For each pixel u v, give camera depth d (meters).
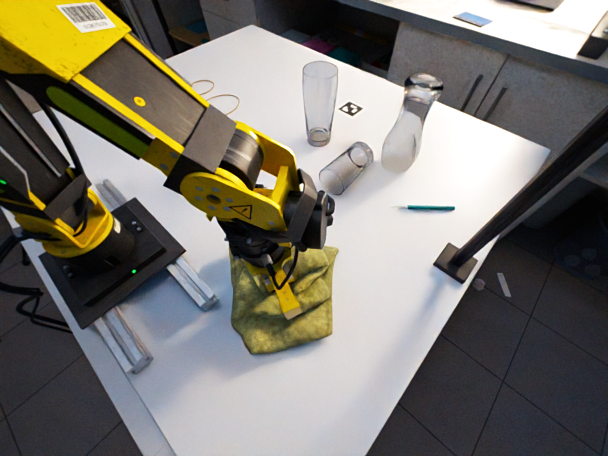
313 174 0.615
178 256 0.462
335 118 0.732
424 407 0.982
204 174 0.193
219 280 0.473
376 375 0.391
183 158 0.185
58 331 1.136
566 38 0.735
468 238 0.519
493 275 1.267
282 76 0.855
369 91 0.805
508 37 0.740
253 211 0.221
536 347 1.093
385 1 0.893
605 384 1.020
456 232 0.526
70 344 1.107
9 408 0.986
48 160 0.286
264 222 0.233
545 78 0.747
